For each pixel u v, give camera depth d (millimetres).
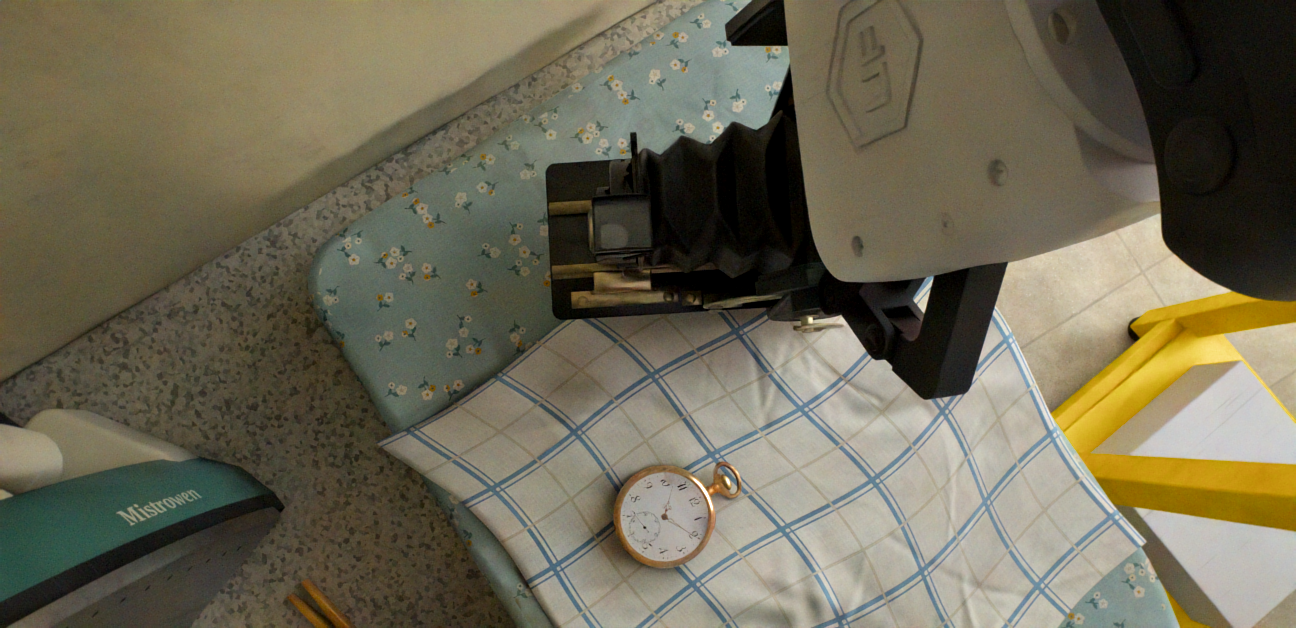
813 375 481
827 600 468
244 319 531
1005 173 194
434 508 524
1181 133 147
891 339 270
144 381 527
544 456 475
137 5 312
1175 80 145
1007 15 173
